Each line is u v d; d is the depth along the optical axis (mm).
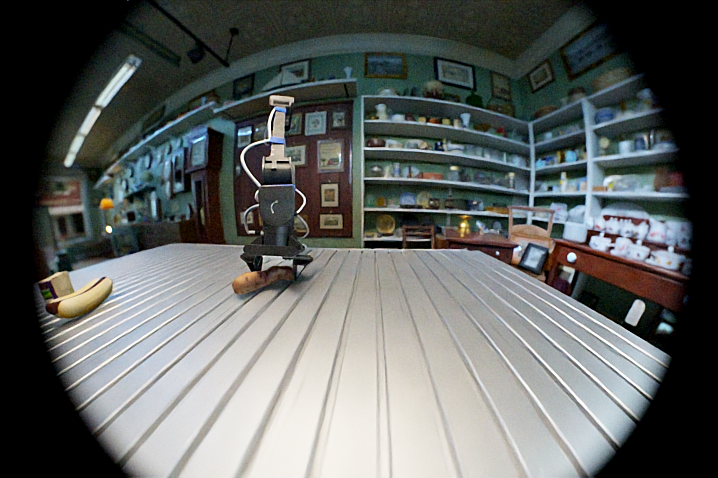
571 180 940
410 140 1572
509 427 61
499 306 223
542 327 152
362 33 1165
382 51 1309
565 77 636
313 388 117
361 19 972
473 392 101
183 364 103
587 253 452
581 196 814
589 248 432
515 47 875
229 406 82
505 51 990
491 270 375
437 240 1385
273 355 150
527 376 97
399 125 1342
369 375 135
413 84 1411
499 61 1144
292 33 1069
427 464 54
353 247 1856
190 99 1457
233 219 1862
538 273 854
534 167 1225
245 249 273
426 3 710
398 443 71
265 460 51
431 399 111
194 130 1338
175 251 516
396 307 253
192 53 581
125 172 1769
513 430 57
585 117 536
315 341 179
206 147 1392
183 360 108
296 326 203
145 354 90
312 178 1694
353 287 346
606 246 365
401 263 457
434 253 548
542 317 170
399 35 1154
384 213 1758
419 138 1560
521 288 266
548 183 1236
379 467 59
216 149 1546
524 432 52
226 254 512
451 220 1732
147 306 166
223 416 72
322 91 1349
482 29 828
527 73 1044
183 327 154
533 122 1079
